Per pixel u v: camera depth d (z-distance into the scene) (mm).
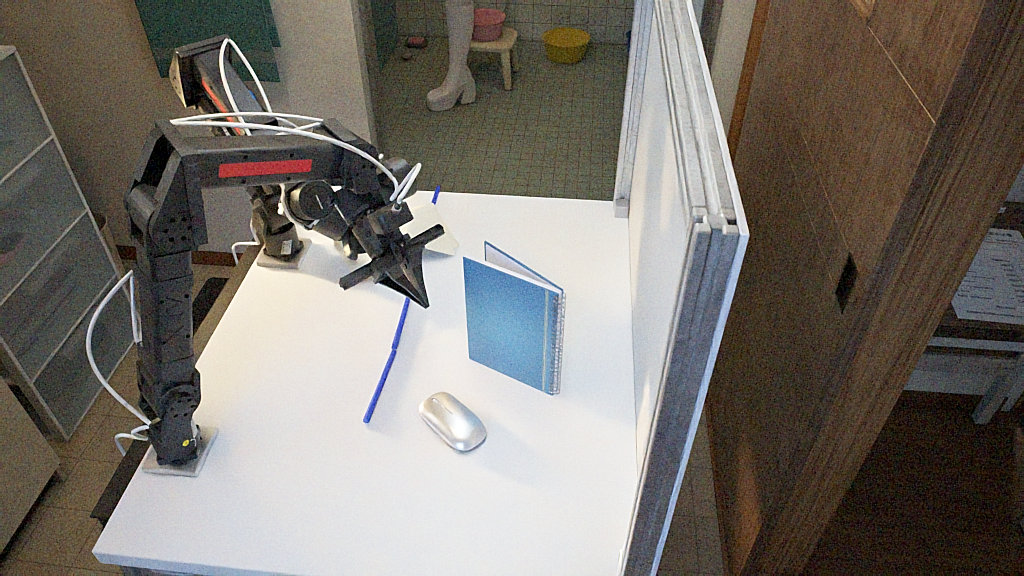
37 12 1976
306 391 1107
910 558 1719
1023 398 2013
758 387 1562
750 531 1540
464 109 3410
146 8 1842
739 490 1660
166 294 852
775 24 1613
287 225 1314
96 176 2343
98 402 2083
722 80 1913
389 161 1036
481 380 1124
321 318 1228
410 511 953
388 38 3807
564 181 2948
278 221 1247
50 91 2144
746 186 1799
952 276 1069
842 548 1741
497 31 3433
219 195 2345
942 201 987
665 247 861
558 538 923
